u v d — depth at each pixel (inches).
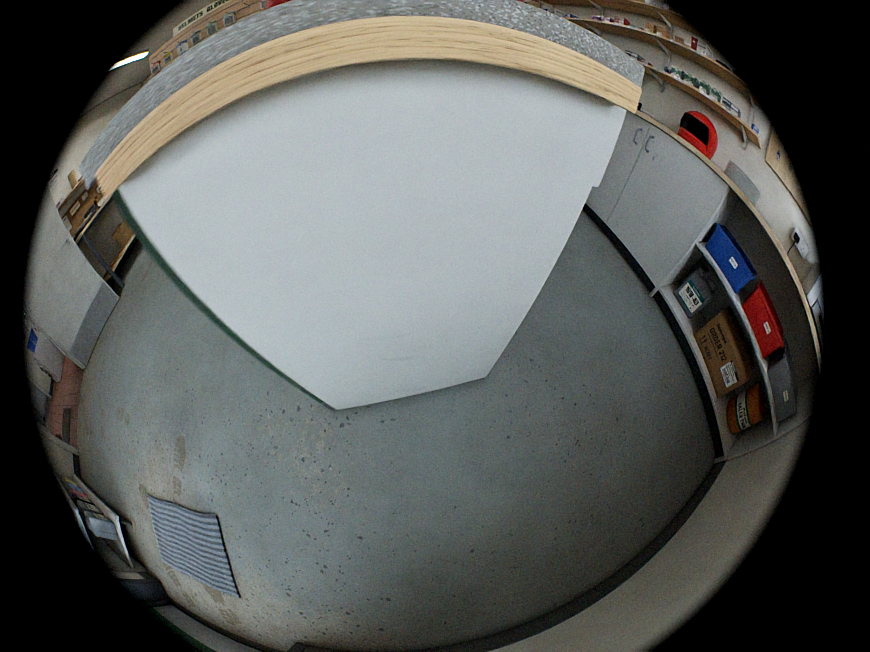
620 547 17.58
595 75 3.86
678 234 29.52
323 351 17.21
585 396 31.61
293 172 6.67
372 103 5.46
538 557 19.79
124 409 25.67
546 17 2.70
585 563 17.66
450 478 26.82
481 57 3.85
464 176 8.51
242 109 4.10
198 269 8.18
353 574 19.19
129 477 17.47
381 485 26.30
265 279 10.22
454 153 7.59
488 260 13.15
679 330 35.05
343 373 21.34
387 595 17.60
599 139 7.18
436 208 9.60
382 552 21.36
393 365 22.29
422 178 8.27
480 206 9.93
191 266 7.87
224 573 14.43
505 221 10.94
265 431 29.06
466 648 10.49
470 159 7.89
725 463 15.60
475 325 19.42
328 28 2.50
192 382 31.92
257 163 5.86
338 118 5.60
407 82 5.07
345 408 31.55
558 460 27.08
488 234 11.48
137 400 27.79
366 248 10.54
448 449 28.81
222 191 6.06
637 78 3.87
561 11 23.23
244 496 23.37
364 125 6.05
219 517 20.47
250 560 17.62
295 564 18.90
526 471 26.73
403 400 32.29
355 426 30.30
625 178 38.43
